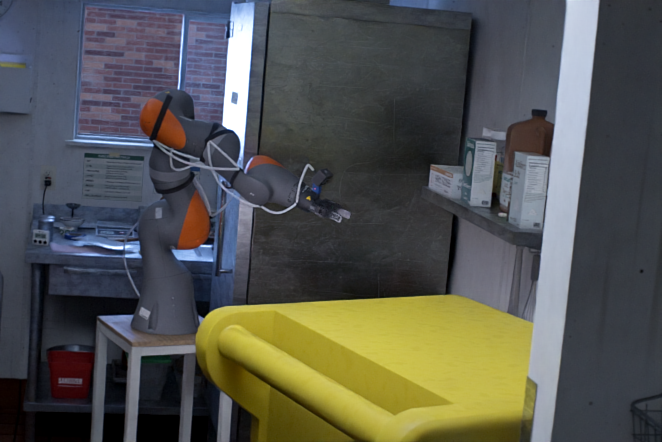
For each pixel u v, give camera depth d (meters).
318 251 4.423
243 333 2.519
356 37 4.336
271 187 3.936
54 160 5.827
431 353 2.341
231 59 4.818
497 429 1.988
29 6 5.701
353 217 4.430
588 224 1.816
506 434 1.999
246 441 4.475
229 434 4.304
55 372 5.322
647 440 1.888
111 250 5.322
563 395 1.848
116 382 5.618
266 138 4.327
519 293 3.822
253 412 2.626
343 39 4.328
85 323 5.969
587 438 1.867
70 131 5.822
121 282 5.253
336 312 2.627
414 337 2.456
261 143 4.326
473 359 2.317
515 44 4.065
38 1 5.703
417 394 2.131
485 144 3.630
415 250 4.493
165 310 4.221
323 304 2.694
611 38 1.780
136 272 5.233
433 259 4.512
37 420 5.817
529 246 3.315
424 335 2.478
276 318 2.605
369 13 4.333
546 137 3.455
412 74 4.395
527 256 3.854
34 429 5.294
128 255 5.257
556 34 3.714
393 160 4.428
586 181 1.805
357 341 2.394
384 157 4.420
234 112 4.629
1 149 5.771
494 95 4.246
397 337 2.447
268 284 4.405
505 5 4.182
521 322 2.649
